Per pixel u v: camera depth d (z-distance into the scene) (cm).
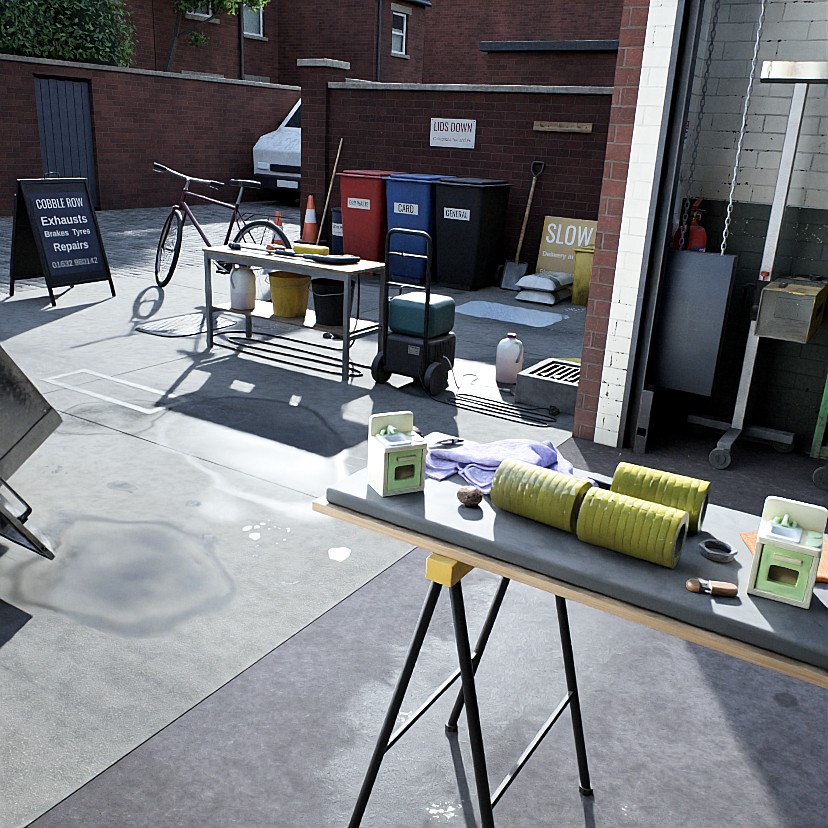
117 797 172.6
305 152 891.4
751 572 117.0
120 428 376.9
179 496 311.9
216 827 166.5
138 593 246.9
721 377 401.9
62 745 186.0
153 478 326.4
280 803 173.2
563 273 727.5
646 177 347.0
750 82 329.2
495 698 208.9
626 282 362.8
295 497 316.1
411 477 145.3
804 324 365.5
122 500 306.3
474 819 171.7
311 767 183.3
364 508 142.2
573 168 743.3
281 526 292.7
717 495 337.6
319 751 188.2
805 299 368.0
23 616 232.8
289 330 573.0
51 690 203.6
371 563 270.9
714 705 210.5
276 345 531.4
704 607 114.1
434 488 147.9
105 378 447.6
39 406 296.9
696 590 117.3
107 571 257.9
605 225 361.5
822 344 374.0
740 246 382.3
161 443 362.0
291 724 196.2
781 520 118.9
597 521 125.4
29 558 263.2
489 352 542.1
